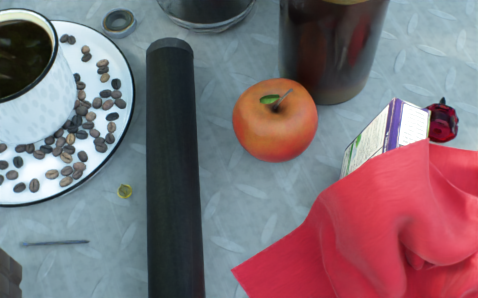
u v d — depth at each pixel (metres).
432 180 0.392
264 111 0.409
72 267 0.417
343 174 0.422
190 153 0.422
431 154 0.446
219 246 0.421
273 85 0.418
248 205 0.435
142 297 0.405
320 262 0.410
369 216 0.346
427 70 0.485
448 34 0.503
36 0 0.543
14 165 0.450
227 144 0.460
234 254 0.417
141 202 0.440
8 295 0.381
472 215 0.380
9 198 0.442
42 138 0.449
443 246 0.354
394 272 0.363
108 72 0.493
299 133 0.408
